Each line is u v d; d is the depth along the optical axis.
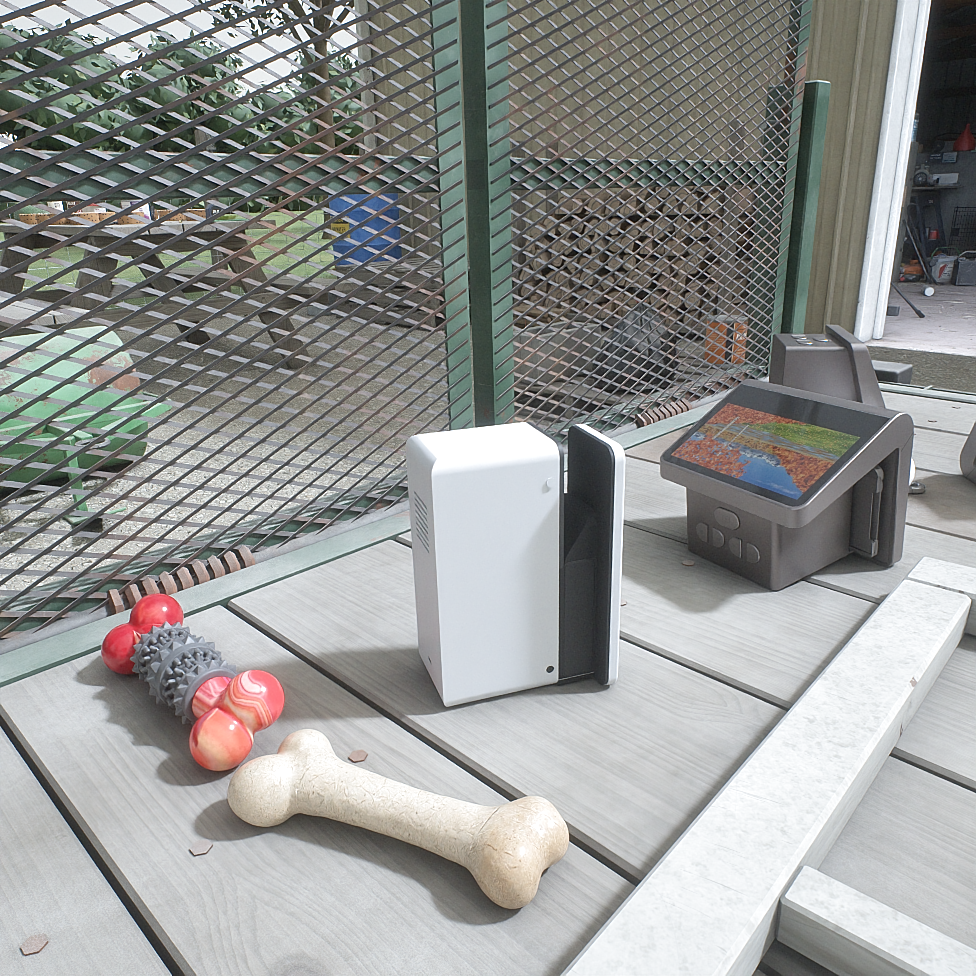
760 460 0.697
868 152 4.198
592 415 1.120
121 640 0.584
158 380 0.682
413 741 0.520
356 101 0.753
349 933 0.385
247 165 0.696
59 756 0.515
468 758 0.503
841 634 0.627
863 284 4.364
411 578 0.741
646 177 1.087
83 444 2.060
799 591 0.696
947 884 0.402
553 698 0.559
